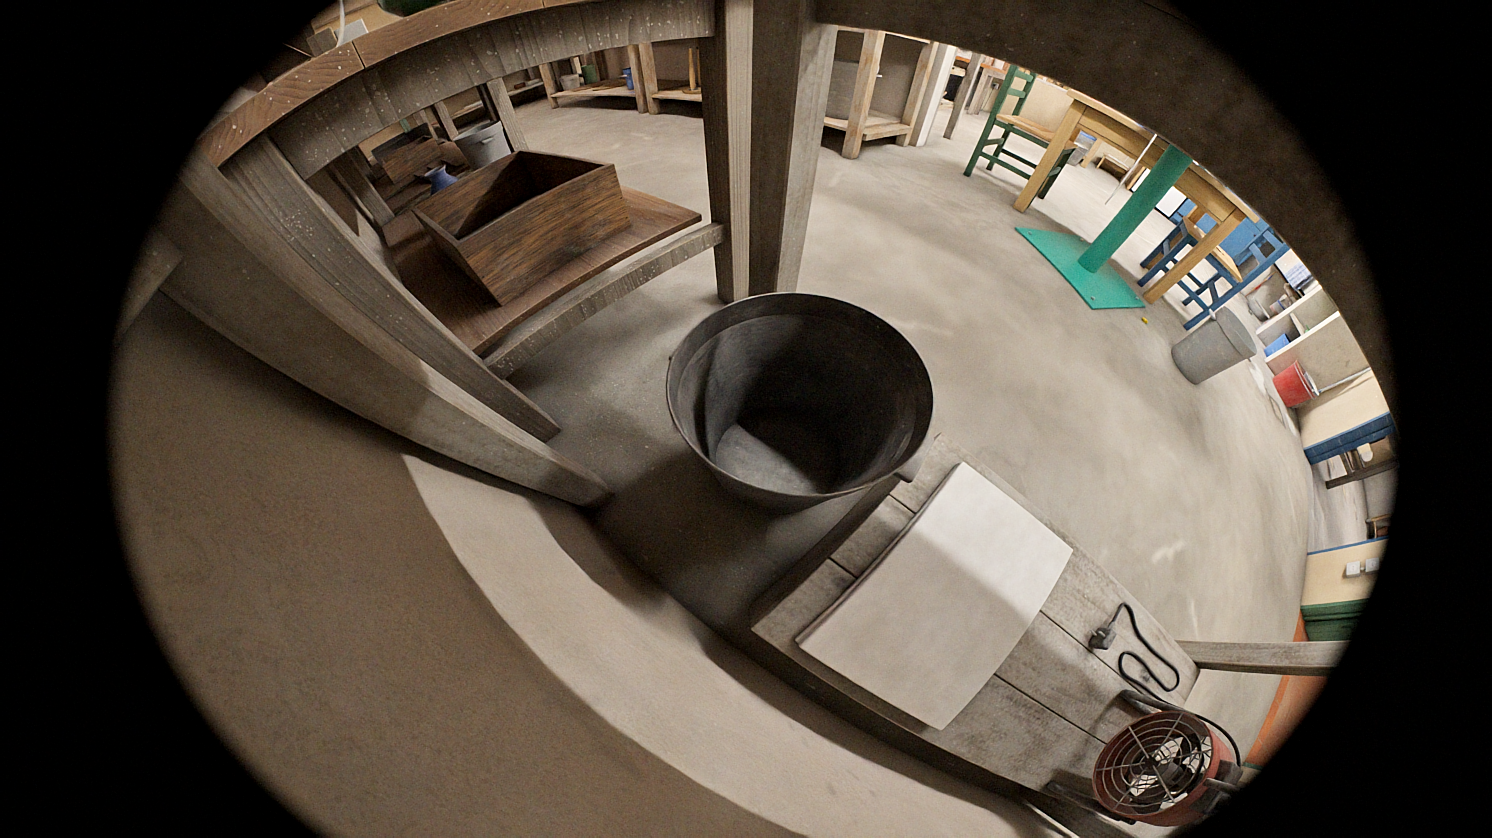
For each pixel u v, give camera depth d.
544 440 0.725
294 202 0.119
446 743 0.072
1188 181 0.536
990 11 0.083
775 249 0.469
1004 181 1.448
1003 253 1.084
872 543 0.454
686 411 0.467
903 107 1.352
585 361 0.828
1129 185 1.960
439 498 0.255
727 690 0.355
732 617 0.598
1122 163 1.916
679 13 0.210
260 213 0.094
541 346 0.560
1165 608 0.536
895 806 0.215
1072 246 1.165
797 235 0.464
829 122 1.254
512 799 0.065
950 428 0.766
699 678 0.341
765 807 0.149
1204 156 0.071
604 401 0.782
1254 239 0.537
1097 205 1.545
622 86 1.880
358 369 0.167
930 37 0.131
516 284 0.518
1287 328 0.883
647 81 1.490
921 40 0.814
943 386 0.814
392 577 0.135
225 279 0.054
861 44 1.080
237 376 0.085
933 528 0.438
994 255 1.071
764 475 0.713
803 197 0.398
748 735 0.264
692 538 0.661
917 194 1.239
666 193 1.178
